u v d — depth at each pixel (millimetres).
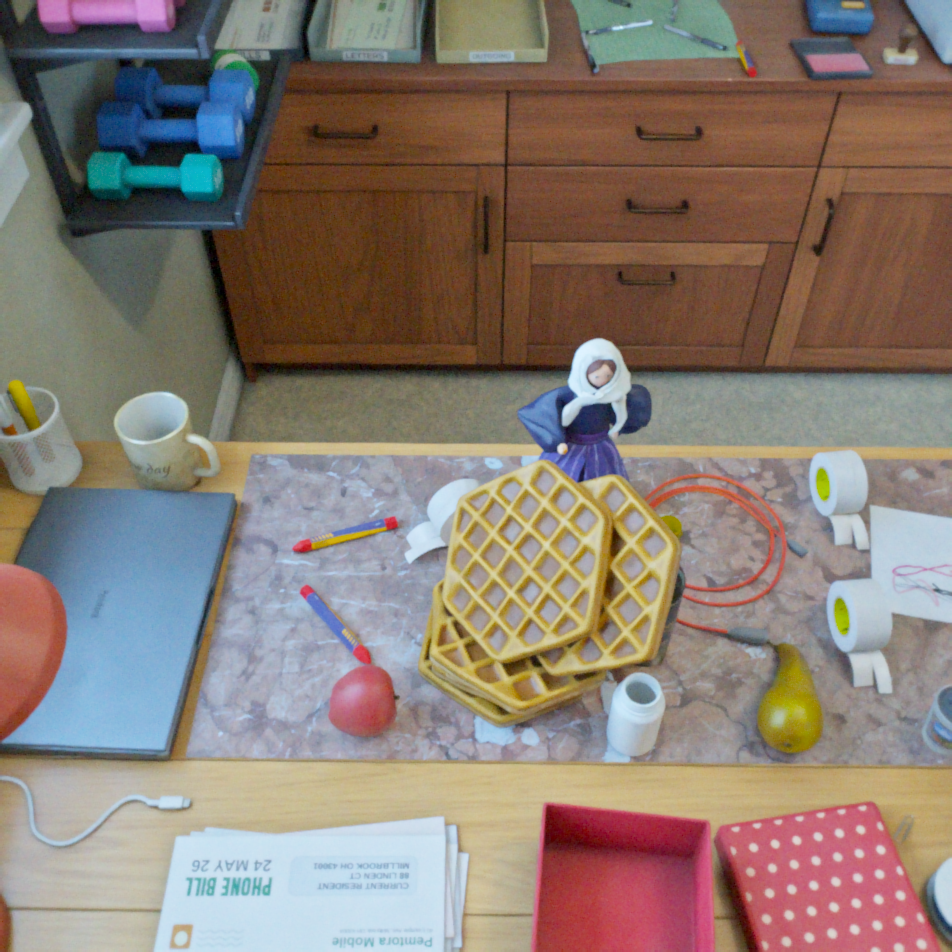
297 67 1829
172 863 891
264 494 1189
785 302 2184
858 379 2416
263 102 1586
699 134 1860
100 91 1552
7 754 973
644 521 893
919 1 1918
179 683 995
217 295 2237
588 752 971
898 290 2165
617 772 959
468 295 2190
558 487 928
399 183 1979
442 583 1041
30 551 1104
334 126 1891
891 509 1171
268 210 2037
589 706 1004
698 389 2395
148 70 1512
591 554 904
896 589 1096
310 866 889
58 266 1405
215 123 1427
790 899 853
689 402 2366
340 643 1053
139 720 968
